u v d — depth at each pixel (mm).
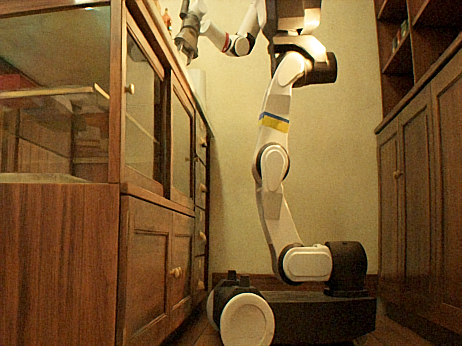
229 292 1896
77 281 1209
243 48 2359
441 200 1624
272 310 1809
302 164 2930
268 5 2086
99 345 1169
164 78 1781
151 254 1458
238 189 3065
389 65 2611
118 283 1175
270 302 1815
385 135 2521
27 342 1238
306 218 2883
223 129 3144
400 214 2204
